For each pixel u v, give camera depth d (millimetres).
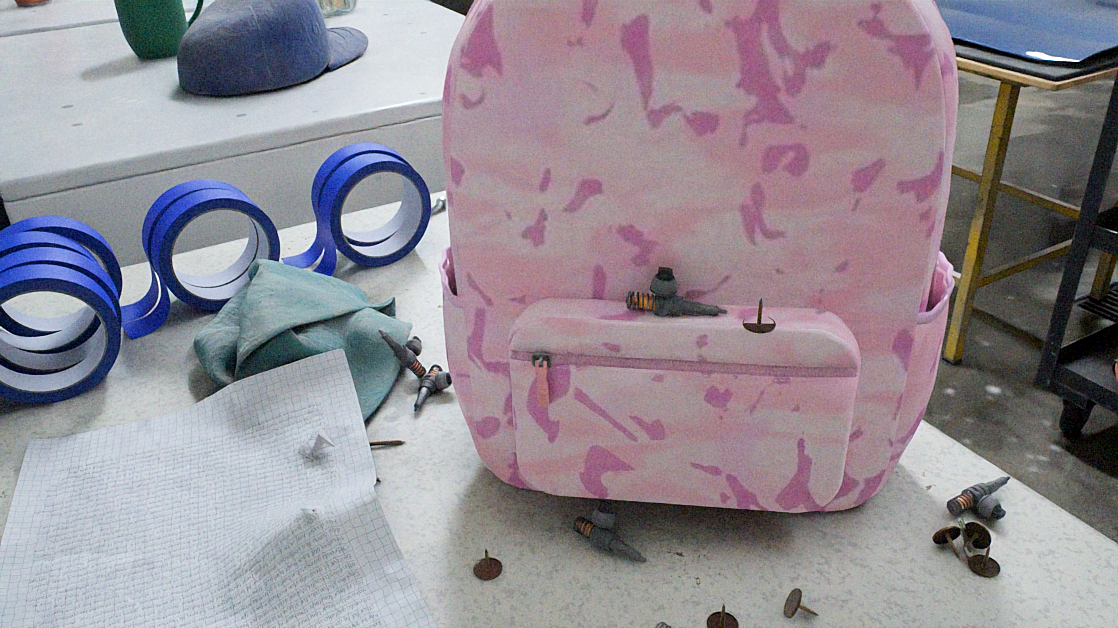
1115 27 1905
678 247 458
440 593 497
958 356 2266
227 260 860
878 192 435
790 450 483
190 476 589
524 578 505
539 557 518
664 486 508
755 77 415
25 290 624
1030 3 2079
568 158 447
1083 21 1949
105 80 1158
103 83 1146
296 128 978
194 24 1093
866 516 537
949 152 433
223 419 634
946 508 540
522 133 445
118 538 542
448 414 638
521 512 550
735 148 431
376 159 799
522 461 515
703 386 470
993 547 512
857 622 471
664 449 494
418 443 611
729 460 492
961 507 528
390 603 487
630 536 530
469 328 512
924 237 447
